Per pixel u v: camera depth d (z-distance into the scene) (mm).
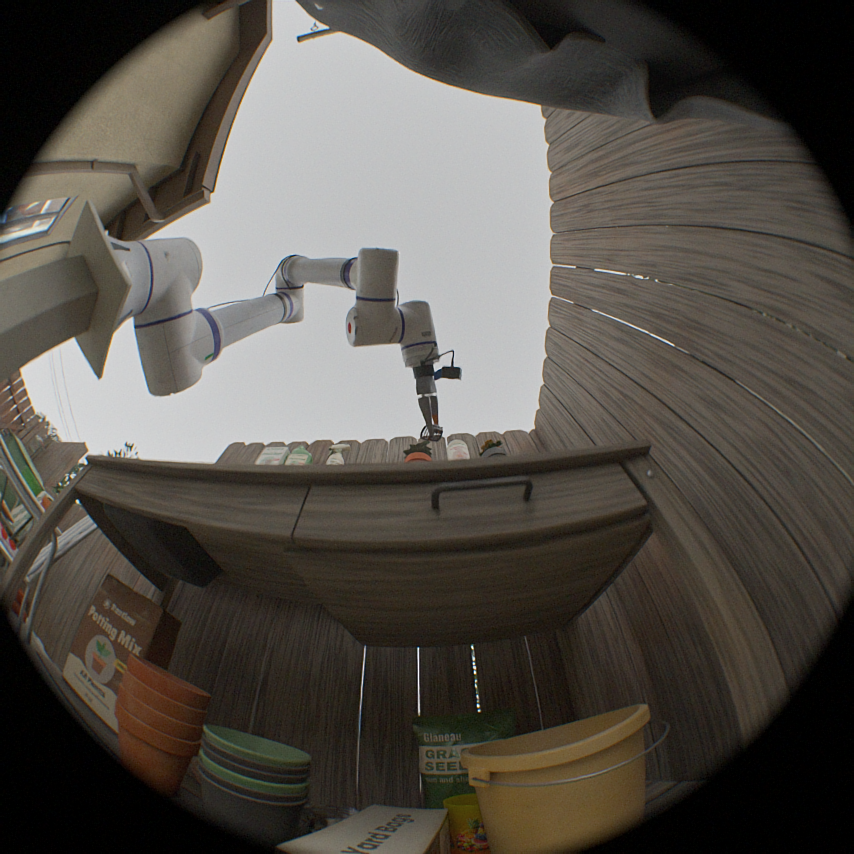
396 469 383
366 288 594
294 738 314
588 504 320
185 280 412
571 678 409
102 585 293
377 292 598
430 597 361
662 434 536
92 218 137
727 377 329
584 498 330
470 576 328
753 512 241
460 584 340
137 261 264
